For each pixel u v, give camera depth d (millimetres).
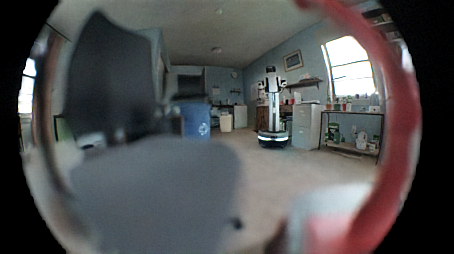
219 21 1675
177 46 2474
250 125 4174
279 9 1166
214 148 381
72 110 141
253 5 1196
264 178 902
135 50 404
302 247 104
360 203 115
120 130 353
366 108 753
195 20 1598
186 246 67
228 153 363
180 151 360
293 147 1648
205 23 1717
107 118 293
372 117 659
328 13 94
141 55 437
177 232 81
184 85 5136
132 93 395
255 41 2351
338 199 190
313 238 109
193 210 123
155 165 244
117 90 326
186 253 59
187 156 314
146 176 186
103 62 255
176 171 219
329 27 939
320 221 146
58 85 612
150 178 180
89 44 164
